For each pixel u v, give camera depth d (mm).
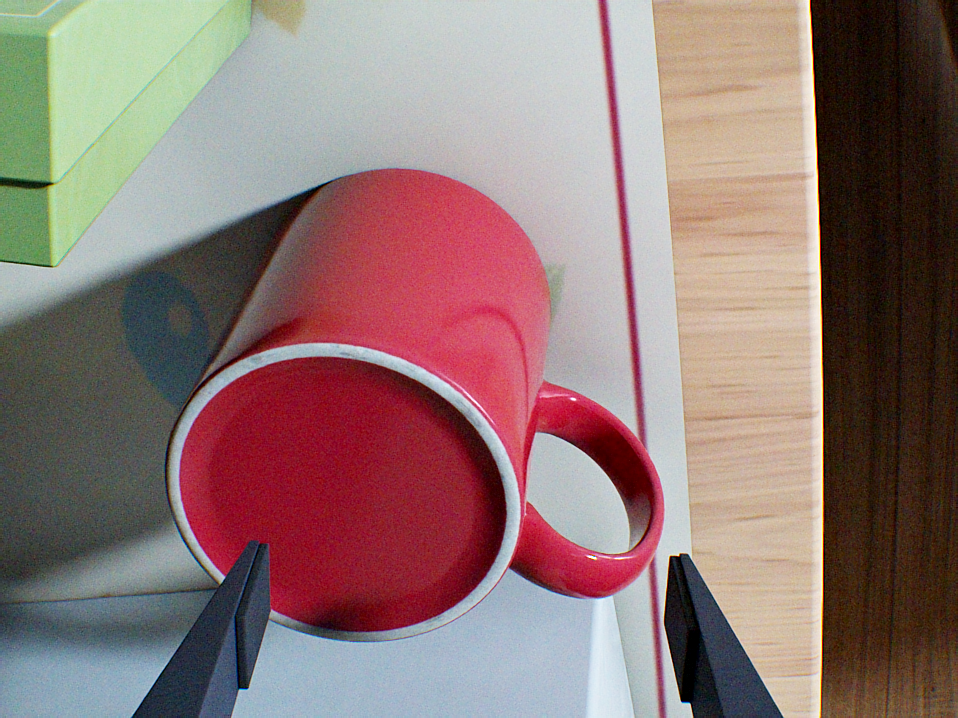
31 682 437
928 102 1157
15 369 434
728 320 403
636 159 383
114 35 260
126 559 465
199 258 410
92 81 252
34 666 444
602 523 439
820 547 438
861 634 1422
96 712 419
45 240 249
